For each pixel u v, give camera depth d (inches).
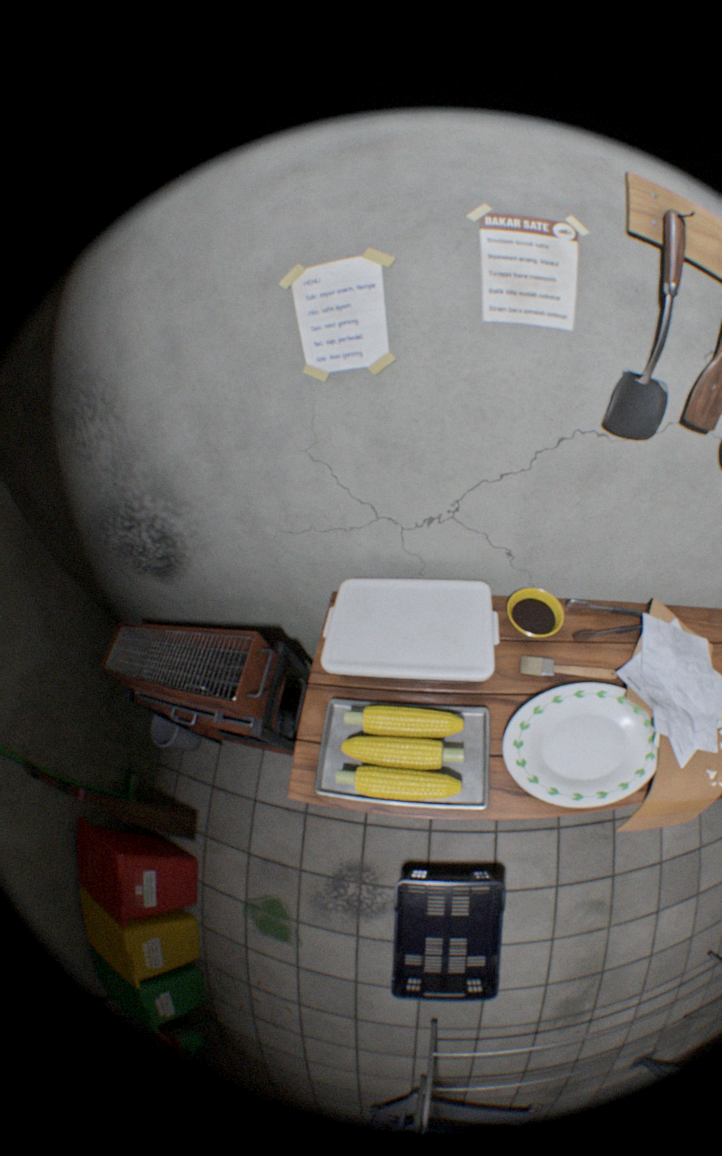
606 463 14.93
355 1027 18.02
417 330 10.00
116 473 14.18
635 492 16.16
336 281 7.57
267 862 35.81
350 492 18.14
